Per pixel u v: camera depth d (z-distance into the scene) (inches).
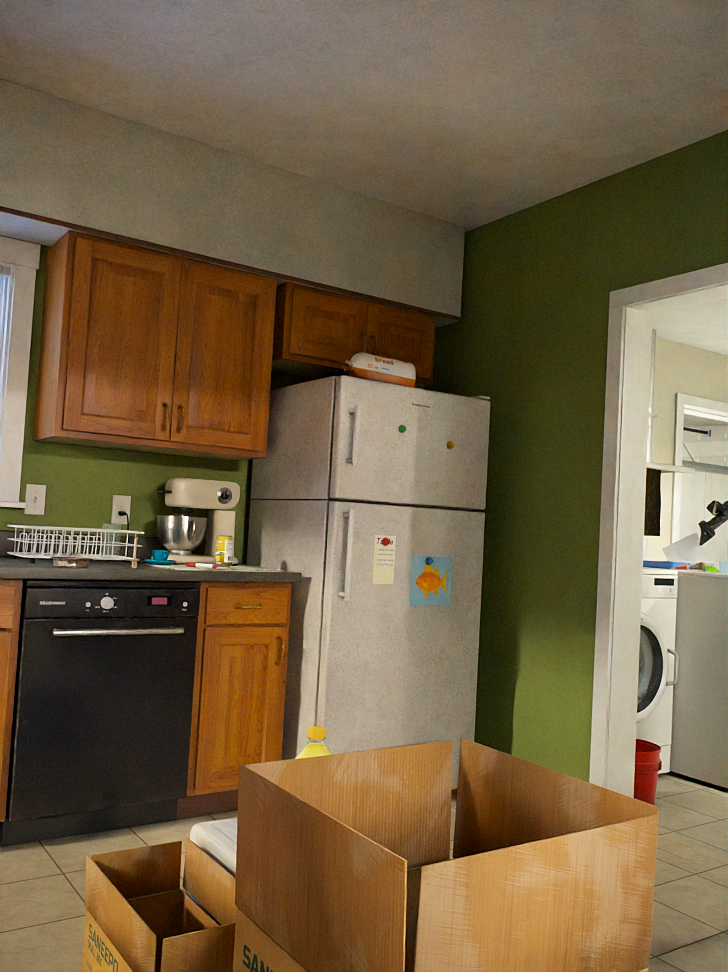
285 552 138.79
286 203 143.49
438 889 41.46
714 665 156.00
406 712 134.39
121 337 127.39
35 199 120.82
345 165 140.67
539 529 146.22
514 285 155.76
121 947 63.76
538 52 104.99
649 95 113.59
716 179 122.58
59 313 124.85
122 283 127.55
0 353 131.57
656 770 140.95
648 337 137.22
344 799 60.64
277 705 129.04
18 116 119.64
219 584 124.77
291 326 143.71
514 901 44.35
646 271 131.58
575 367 142.14
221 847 74.58
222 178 136.98
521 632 147.97
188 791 121.80
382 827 62.35
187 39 106.35
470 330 165.05
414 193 150.71
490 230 162.34
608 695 131.30
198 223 134.60
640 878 50.02
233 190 138.04
